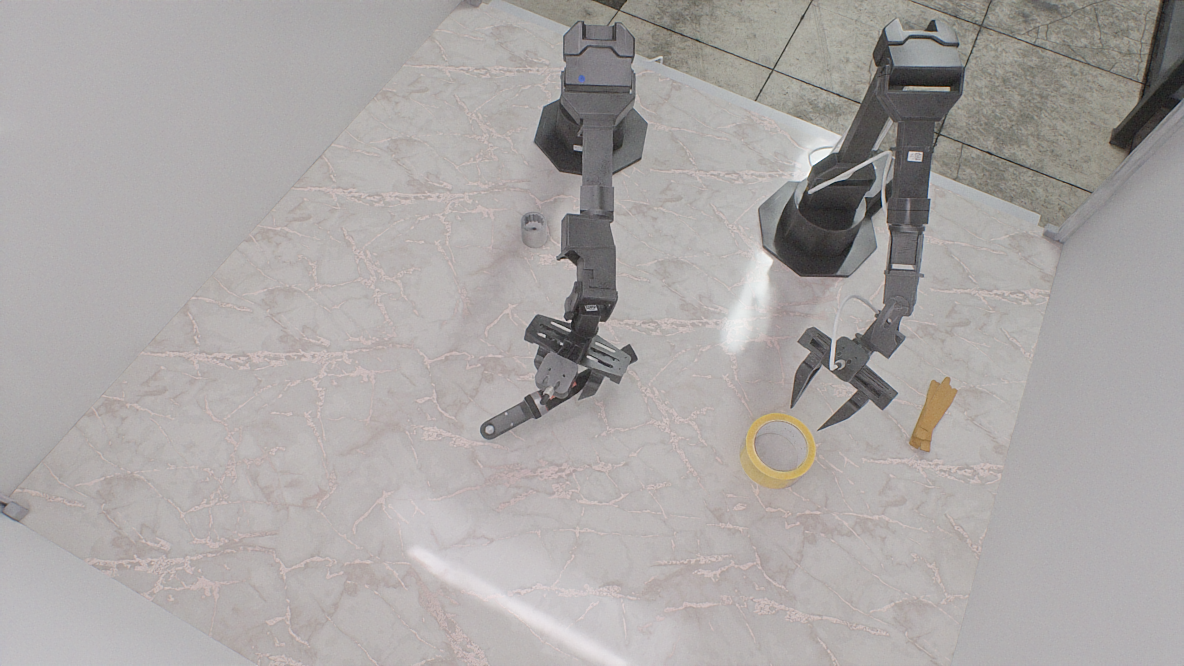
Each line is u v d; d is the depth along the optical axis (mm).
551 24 1586
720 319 1277
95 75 927
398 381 1194
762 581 1082
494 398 1190
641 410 1193
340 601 1040
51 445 1111
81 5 874
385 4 1374
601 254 987
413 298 1264
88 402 1140
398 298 1263
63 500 1083
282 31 1174
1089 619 782
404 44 1480
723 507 1129
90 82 925
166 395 1163
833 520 1129
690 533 1108
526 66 1523
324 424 1155
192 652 806
